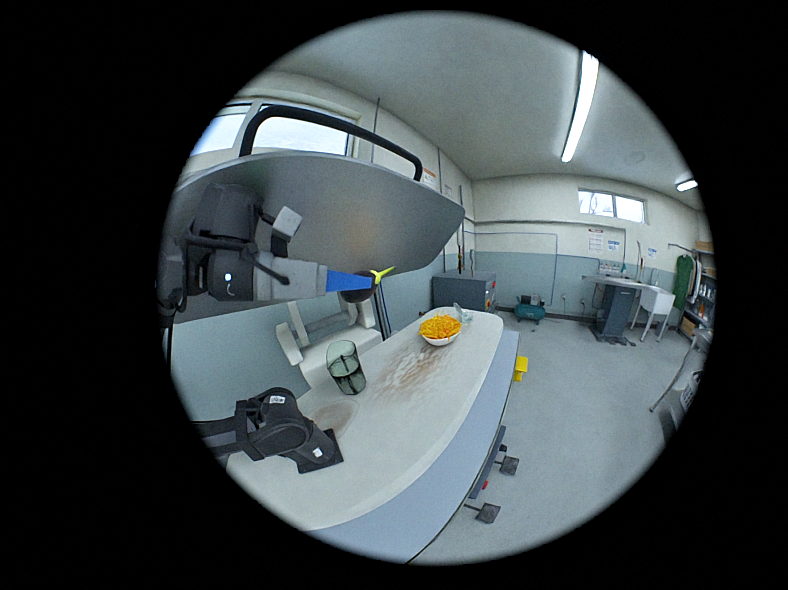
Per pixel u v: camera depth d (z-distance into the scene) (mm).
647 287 782
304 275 108
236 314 296
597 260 1633
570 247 1876
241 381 253
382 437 185
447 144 1356
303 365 393
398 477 113
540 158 1353
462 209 572
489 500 262
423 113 817
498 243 2568
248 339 339
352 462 123
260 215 79
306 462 84
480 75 354
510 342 734
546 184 1788
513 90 433
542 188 1851
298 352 398
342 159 161
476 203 2568
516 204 2190
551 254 2096
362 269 434
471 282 1332
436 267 1714
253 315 375
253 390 298
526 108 592
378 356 433
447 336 449
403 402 273
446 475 188
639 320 1189
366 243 365
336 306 787
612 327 1274
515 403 958
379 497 72
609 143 467
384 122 756
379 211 313
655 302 728
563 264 2013
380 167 224
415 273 1408
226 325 243
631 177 680
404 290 1303
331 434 162
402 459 147
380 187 261
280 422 72
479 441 277
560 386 977
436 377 350
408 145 1047
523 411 861
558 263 2061
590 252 1682
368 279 215
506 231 2429
